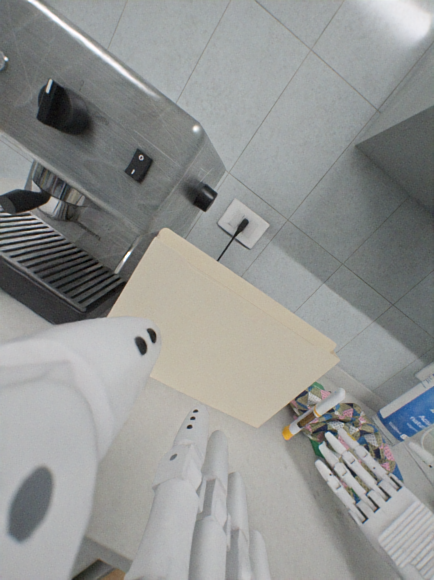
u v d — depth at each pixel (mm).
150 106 220
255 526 272
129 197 252
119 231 385
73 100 209
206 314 306
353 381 776
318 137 566
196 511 71
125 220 262
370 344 739
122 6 523
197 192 371
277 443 401
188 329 315
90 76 217
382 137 460
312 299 711
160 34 533
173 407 331
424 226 604
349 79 520
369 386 793
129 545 197
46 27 207
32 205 272
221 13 507
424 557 243
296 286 703
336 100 536
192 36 528
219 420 364
